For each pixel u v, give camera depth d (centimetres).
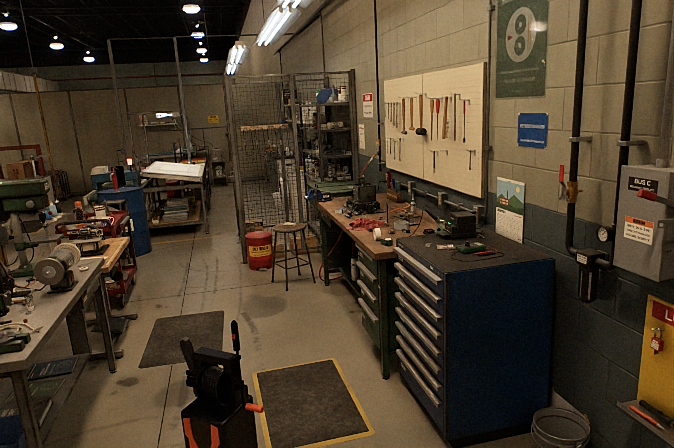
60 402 290.4
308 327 413.6
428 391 266.2
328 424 285.2
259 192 1094.3
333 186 547.0
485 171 306.0
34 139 1141.4
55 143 1153.2
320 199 477.5
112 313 466.5
